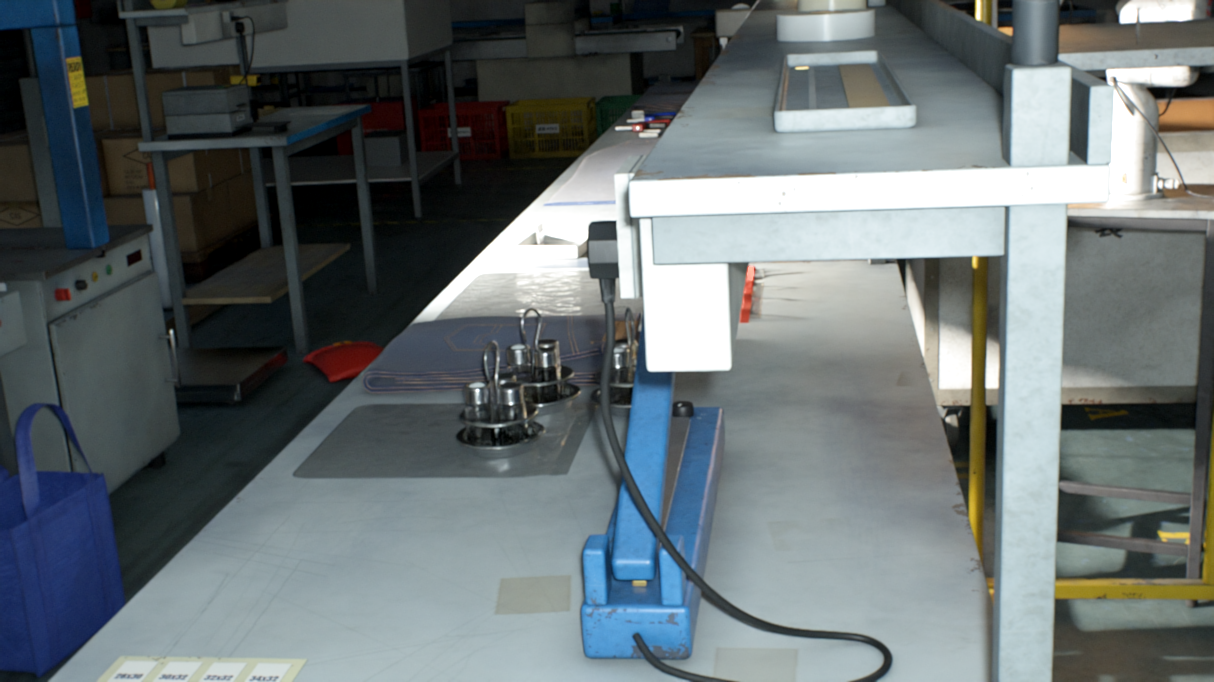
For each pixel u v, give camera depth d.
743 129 0.943
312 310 5.854
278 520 1.524
